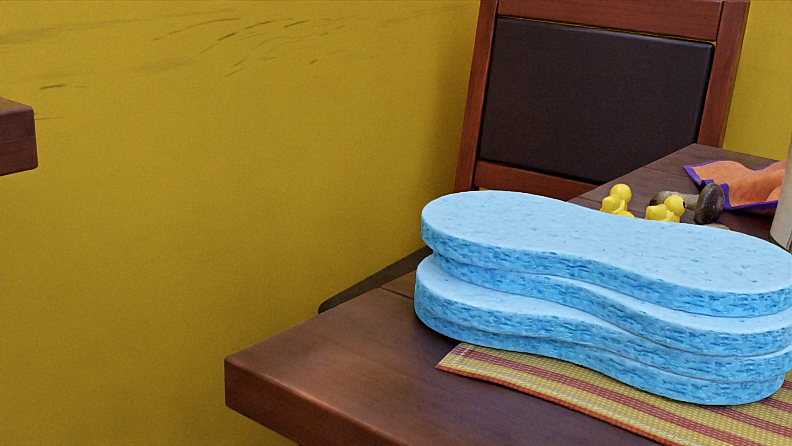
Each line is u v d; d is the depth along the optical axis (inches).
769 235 26.67
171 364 51.93
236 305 54.92
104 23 43.22
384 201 63.99
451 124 68.17
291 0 52.35
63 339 45.76
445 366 20.11
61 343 45.72
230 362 20.08
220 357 54.93
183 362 52.63
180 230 50.05
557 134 58.64
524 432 17.89
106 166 45.28
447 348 21.03
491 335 20.76
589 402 18.95
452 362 20.29
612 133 56.78
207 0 47.66
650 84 55.15
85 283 45.99
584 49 56.95
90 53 43.03
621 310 19.19
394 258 66.62
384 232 64.88
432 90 65.24
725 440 17.83
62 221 44.06
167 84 46.97
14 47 39.99
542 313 19.95
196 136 49.32
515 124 60.03
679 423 18.34
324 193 58.75
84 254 45.52
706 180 32.85
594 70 56.81
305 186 57.17
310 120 56.05
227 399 20.45
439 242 21.21
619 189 29.11
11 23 39.62
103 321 47.44
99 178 45.12
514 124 60.07
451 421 18.14
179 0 46.27
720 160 35.89
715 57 53.12
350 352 20.63
